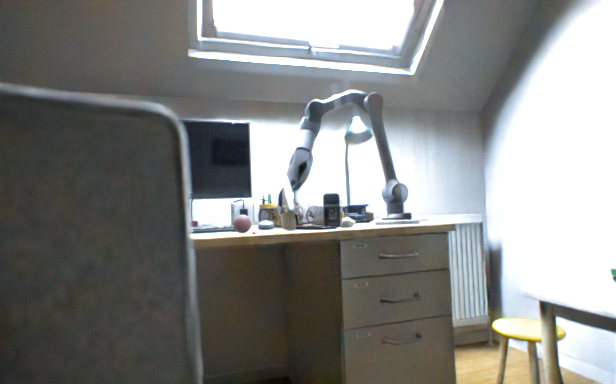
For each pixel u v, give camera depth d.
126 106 0.289
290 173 1.319
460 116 2.315
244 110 1.916
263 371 1.868
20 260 0.229
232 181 1.658
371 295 1.274
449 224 1.368
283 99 1.970
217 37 1.768
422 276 1.336
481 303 2.146
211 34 1.752
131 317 0.262
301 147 1.365
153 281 0.275
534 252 2.030
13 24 1.467
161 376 0.269
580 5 1.778
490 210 2.310
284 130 1.974
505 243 2.209
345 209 1.633
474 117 2.346
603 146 1.694
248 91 1.892
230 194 1.654
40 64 1.581
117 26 1.556
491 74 2.189
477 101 2.300
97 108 0.278
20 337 0.227
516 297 2.146
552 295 1.270
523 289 1.368
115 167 0.272
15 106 0.245
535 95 2.003
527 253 2.071
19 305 0.228
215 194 1.635
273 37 1.832
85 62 1.618
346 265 1.252
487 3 1.888
